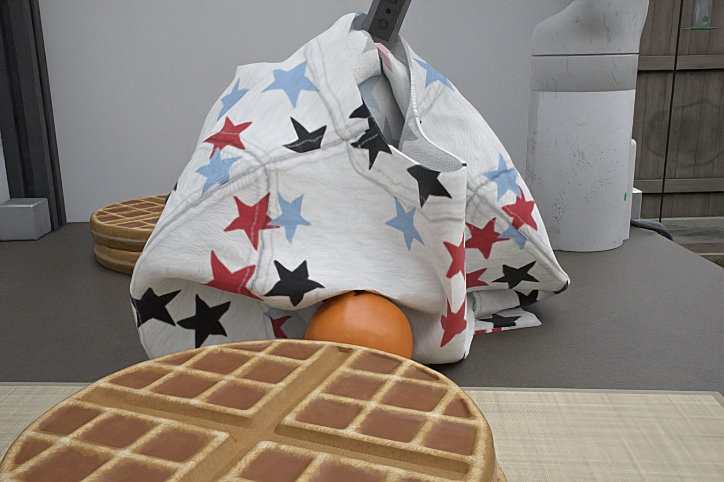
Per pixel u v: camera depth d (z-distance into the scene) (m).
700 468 0.309
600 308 0.508
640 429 0.341
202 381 0.311
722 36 3.777
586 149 0.629
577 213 0.644
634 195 0.740
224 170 0.369
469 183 0.413
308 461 0.248
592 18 0.596
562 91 0.625
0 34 0.708
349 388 0.303
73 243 0.707
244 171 0.366
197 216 0.366
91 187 0.789
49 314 0.512
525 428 0.342
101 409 0.284
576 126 0.626
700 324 0.477
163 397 0.293
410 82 0.430
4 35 0.714
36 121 0.730
